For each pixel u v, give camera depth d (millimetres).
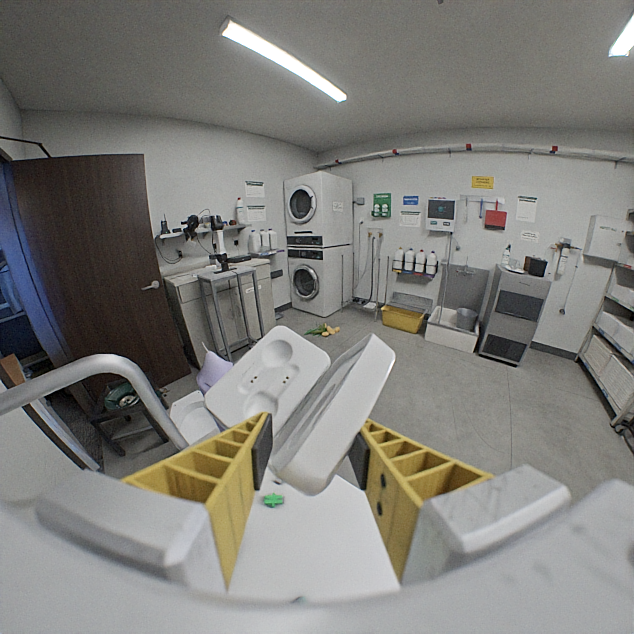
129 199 1092
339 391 74
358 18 578
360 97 1400
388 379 1773
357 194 2867
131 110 1016
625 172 768
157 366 1558
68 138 776
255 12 514
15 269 619
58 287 846
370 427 74
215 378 267
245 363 119
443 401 1460
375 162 2504
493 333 1763
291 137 2315
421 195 2313
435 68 886
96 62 479
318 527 211
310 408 109
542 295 1350
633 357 757
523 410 1201
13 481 206
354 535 198
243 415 99
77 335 994
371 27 632
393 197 2556
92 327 1080
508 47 529
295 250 2912
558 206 1341
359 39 731
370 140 2406
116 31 374
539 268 1366
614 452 621
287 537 197
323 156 2952
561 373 1457
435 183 2143
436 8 444
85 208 872
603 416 880
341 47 806
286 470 55
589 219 1159
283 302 3271
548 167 1266
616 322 1013
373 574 149
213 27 553
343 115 1758
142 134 1208
